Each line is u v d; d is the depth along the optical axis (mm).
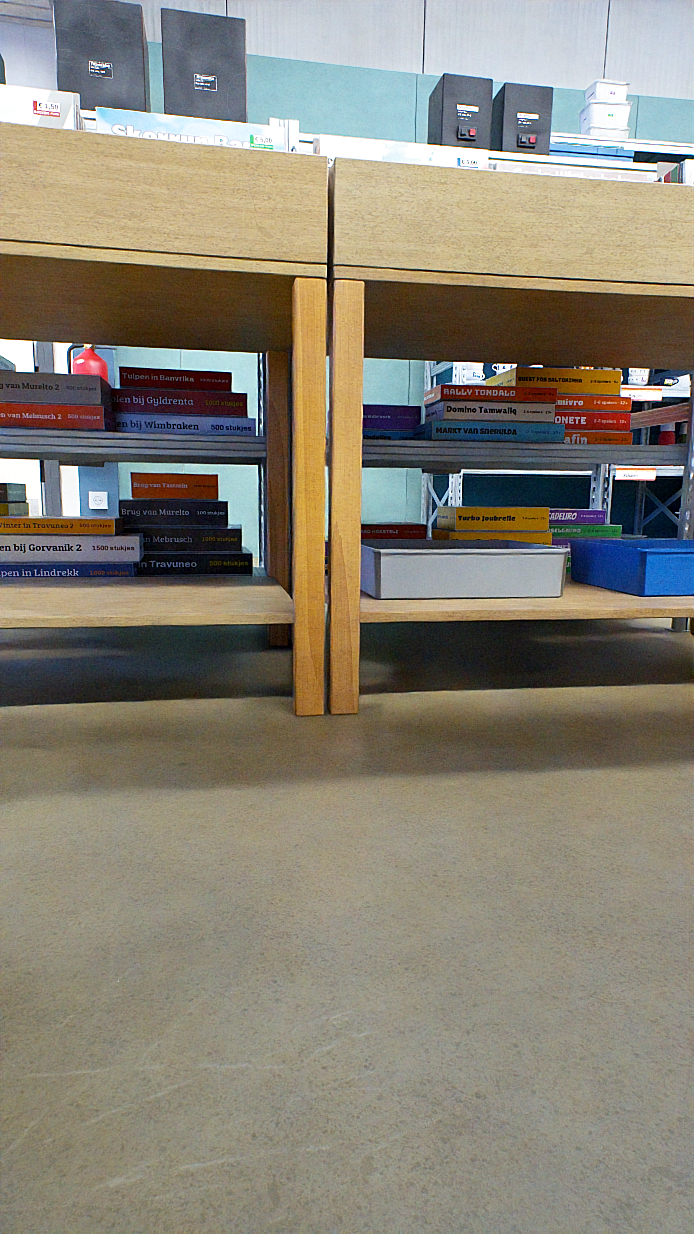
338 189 1102
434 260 1139
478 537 1931
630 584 1487
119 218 1059
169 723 1165
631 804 880
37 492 4094
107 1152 413
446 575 1384
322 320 1125
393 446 1837
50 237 1048
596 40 4269
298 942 600
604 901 668
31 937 606
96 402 1727
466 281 1153
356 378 1145
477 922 632
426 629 2019
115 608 1234
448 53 4147
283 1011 522
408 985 550
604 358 1732
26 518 1738
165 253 1077
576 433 2110
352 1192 391
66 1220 377
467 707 1273
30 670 1502
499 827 812
